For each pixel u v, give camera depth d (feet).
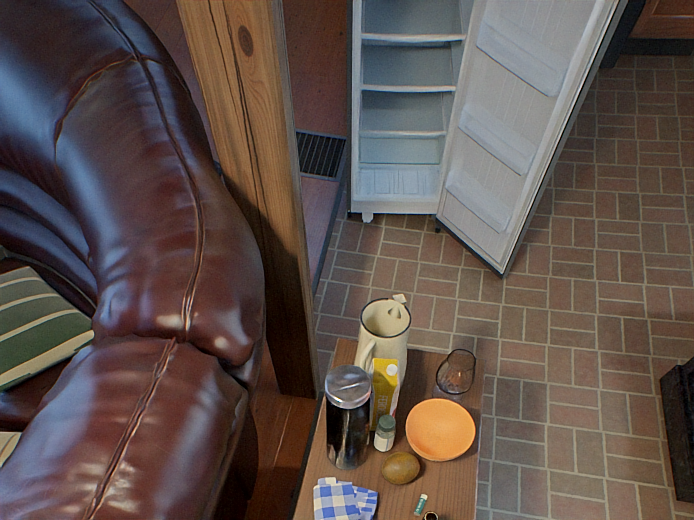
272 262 4.371
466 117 6.413
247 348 2.914
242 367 3.031
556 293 7.453
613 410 6.483
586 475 6.022
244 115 3.319
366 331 2.937
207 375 2.573
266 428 6.213
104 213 3.237
